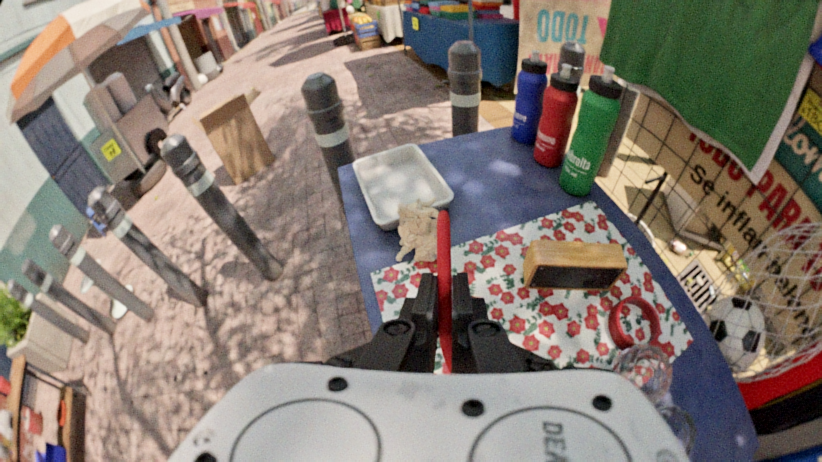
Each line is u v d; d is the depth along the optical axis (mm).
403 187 562
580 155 438
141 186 2244
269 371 57
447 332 127
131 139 2109
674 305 339
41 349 744
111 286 987
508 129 675
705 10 204
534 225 470
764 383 264
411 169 596
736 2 130
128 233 833
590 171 450
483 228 481
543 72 482
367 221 518
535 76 490
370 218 522
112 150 1988
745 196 364
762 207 321
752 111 215
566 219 471
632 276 384
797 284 227
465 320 92
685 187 567
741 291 965
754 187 335
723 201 437
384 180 582
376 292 422
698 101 326
